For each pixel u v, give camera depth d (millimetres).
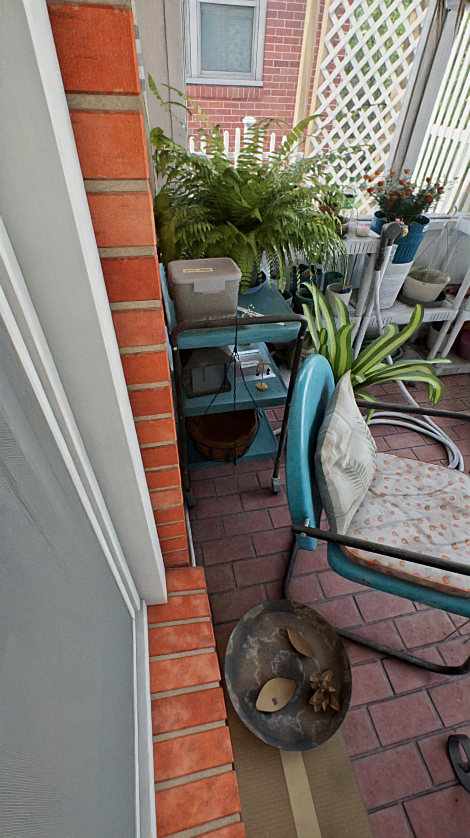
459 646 1292
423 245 2271
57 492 435
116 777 545
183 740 770
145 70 1490
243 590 1404
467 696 1188
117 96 357
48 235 338
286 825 810
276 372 1493
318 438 970
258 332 1158
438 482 1238
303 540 1065
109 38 327
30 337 370
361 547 905
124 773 599
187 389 1392
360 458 1004
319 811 827
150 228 438
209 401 1352
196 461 1543
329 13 2891
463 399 2284
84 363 435
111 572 690
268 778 863
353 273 2293
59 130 296
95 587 559
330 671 999
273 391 1407
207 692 842
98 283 411
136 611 887
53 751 334
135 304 502
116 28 324
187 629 929
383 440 2008
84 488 543
